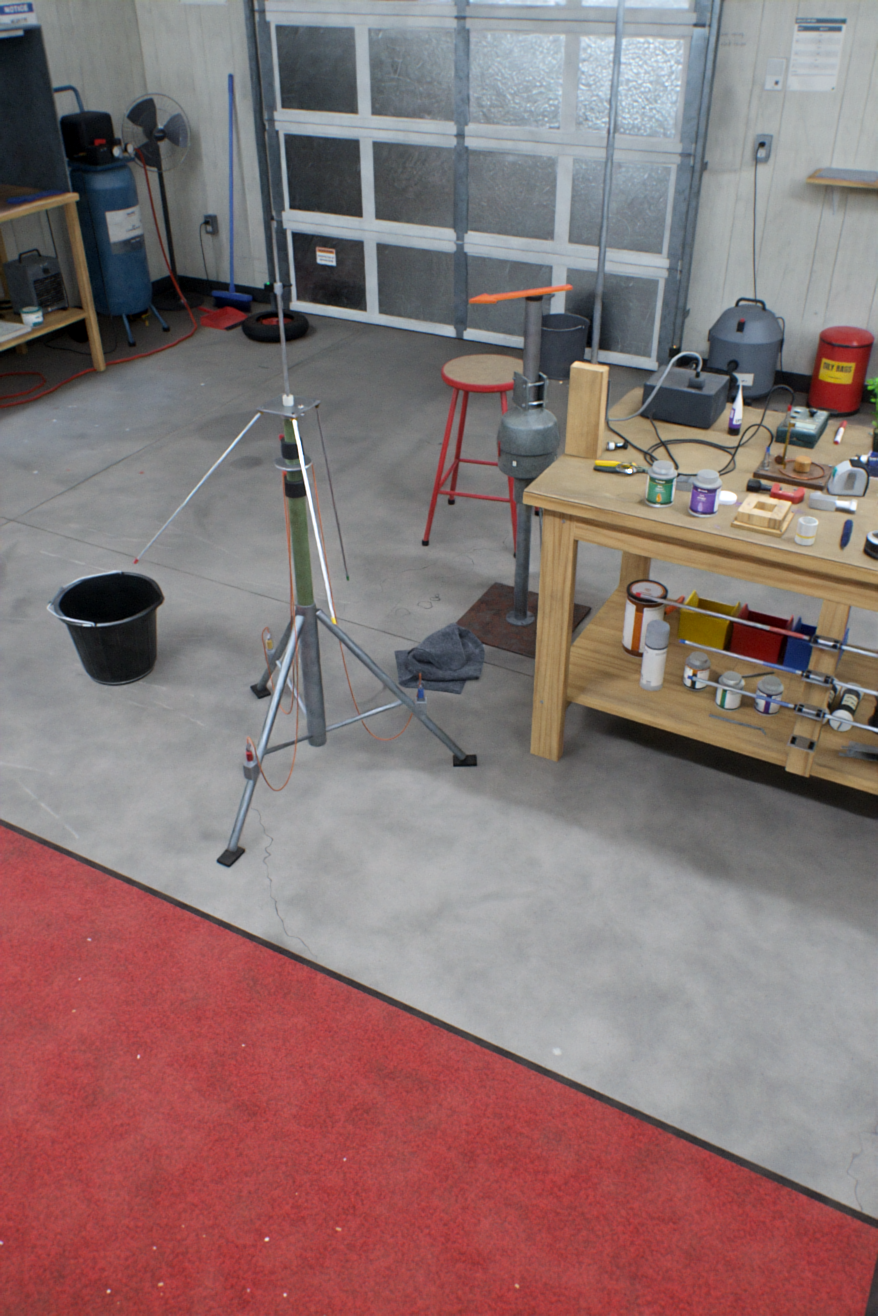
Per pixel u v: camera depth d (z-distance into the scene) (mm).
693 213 5279
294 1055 2389
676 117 5151
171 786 3133
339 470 4868
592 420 2826
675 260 5472
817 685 2653
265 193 6403
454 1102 2291
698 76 5009
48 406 5539
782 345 5252
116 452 5060
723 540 2535
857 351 5105
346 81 5862
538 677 3072
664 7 4945
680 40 4980
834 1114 2263
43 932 2686
